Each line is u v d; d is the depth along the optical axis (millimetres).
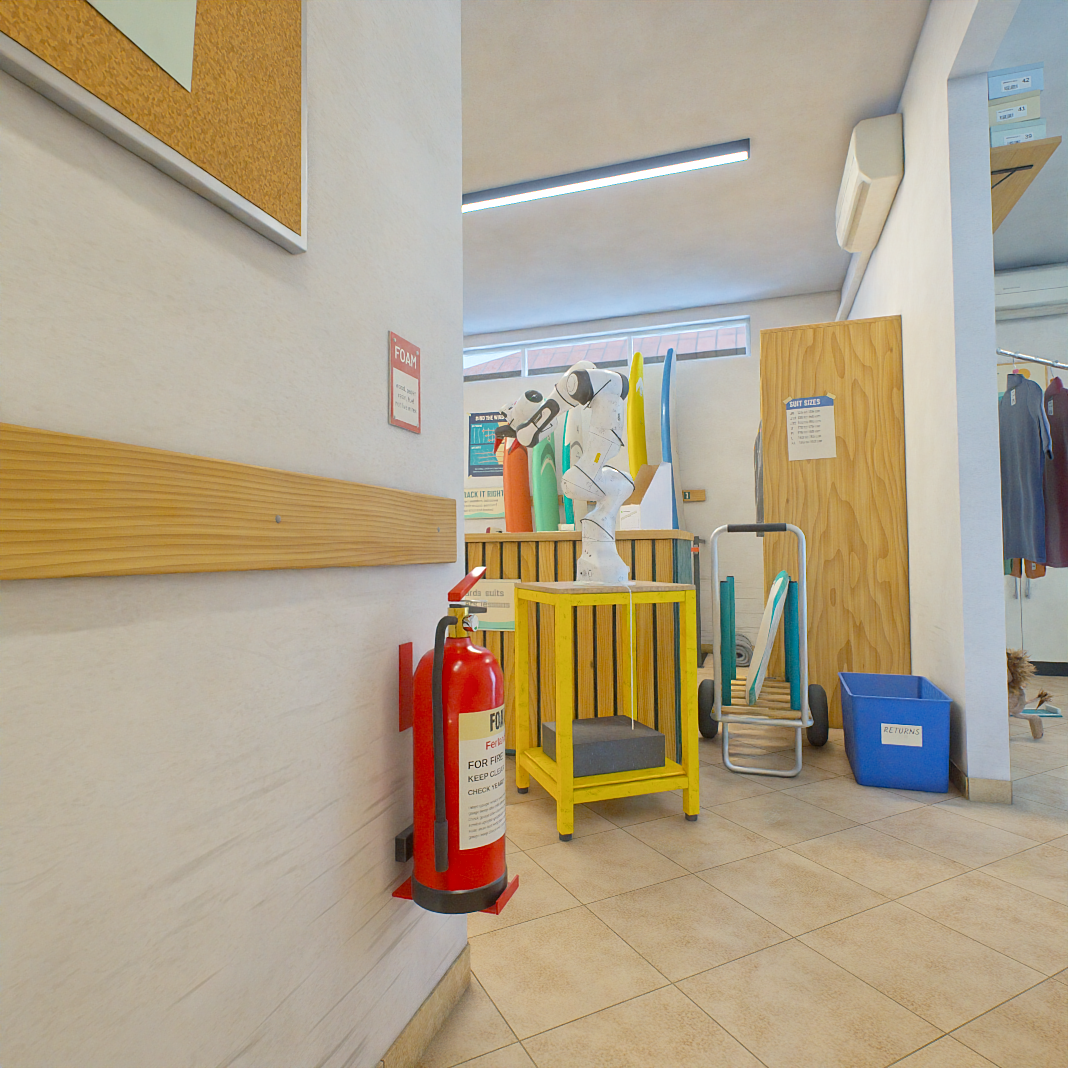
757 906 1583
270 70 792
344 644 949
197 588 704
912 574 2998
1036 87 2364
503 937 1466
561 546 2686
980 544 2248
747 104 3066
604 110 3097
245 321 778
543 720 2690
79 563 563
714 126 3222
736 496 5476
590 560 2180
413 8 1183
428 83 1232
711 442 5551
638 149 3400
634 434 5147
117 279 622
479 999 1263
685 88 2956
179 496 662
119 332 623
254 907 772
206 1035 703
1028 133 2367
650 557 2572
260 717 788
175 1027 667
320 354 910
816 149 3416
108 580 608
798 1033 1165
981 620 2241
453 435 1303
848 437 3163
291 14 830
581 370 2178
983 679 2235
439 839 975
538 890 1668
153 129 635
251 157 759
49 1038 550
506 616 2744
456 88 1349
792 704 2529
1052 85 2961
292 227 824
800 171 3613
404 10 1152
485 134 3266
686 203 3932
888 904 1585
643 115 3136
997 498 2236
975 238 2277
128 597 627
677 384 5653
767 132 3273
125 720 621
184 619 687
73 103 568
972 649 2247
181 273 692
